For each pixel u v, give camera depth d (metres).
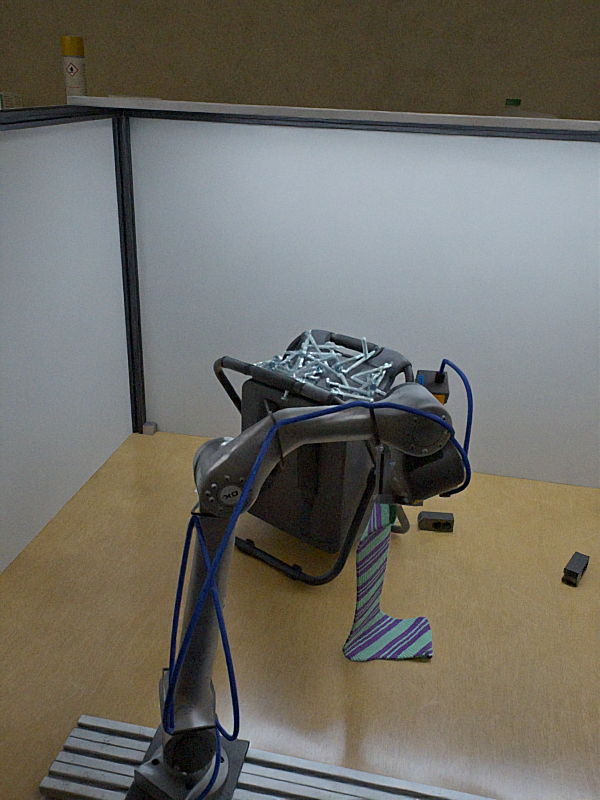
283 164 1.634
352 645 1.245
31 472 1.479
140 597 1.364
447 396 0.987
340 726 1.113
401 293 1.696
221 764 0.975
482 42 2.207
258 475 0.776
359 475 1.376
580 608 1.381
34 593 1.364
